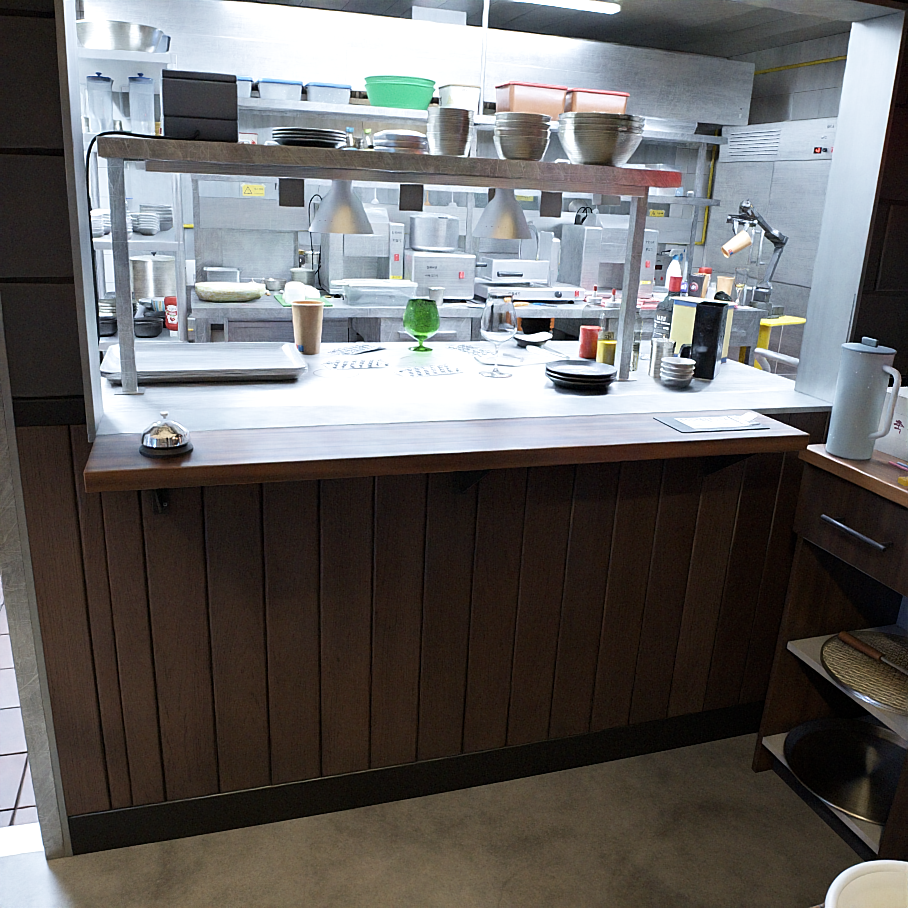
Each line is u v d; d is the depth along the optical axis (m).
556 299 3.871
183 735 1.630
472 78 5.365
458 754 1.864
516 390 1.878
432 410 1.664
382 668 1.726
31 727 1.525
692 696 2.033
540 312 3.703
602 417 1.680
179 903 1.543
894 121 1.708
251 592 1.581
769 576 1.990
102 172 5.694
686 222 4.553
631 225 1.939
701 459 1.812
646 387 1.977
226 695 1.632
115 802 1.628
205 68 4.864
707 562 1.914
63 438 1.387
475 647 1.783
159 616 1.538
